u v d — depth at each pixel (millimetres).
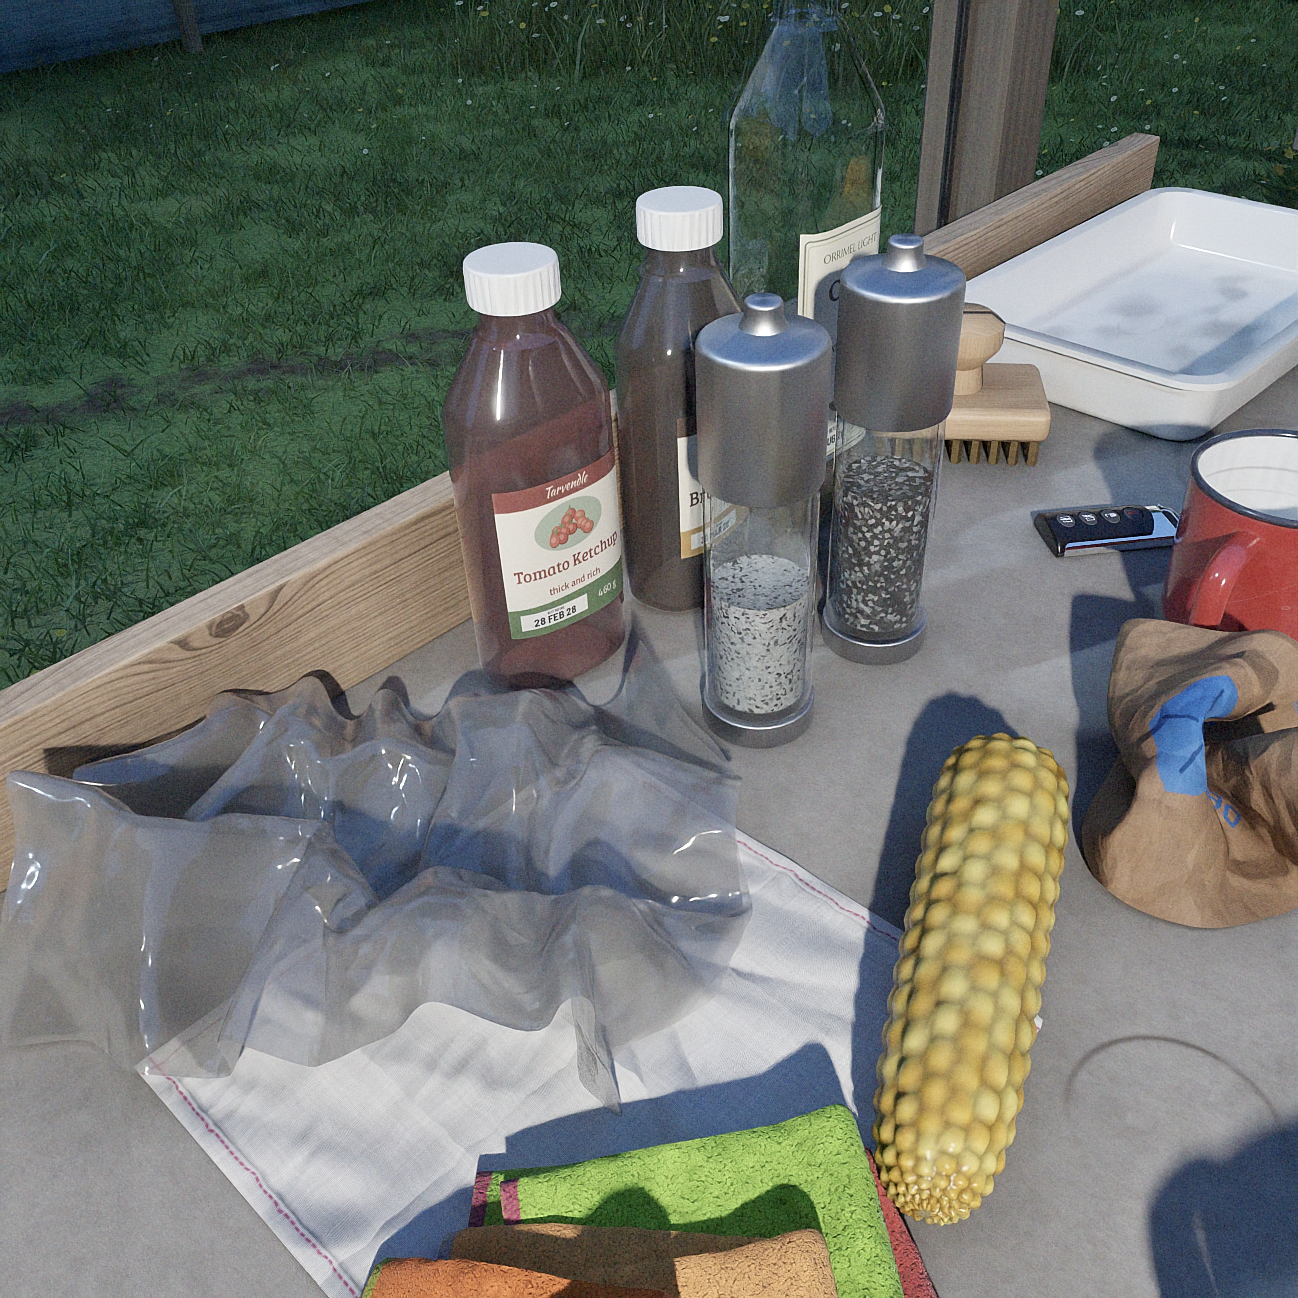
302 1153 390
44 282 4339
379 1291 345
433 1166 384
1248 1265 352
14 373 3788
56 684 472
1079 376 745
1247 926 447
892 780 513
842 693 559
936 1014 370
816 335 439
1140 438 734
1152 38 6809
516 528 510
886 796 506
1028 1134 386
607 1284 328
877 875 473
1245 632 491
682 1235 345
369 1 8209
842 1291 331
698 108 5814
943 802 446
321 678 559
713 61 6630
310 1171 385
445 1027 425
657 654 587
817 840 488
